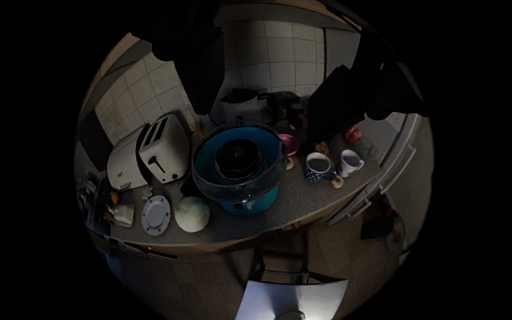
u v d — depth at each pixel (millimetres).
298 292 291
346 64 408
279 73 603
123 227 348
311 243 1002
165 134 402
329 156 492
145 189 491
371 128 434
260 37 431
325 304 205
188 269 906
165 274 813
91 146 401
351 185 394
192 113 653
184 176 504
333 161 473
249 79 600
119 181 446
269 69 577
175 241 338
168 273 831
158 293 570
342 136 558
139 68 340
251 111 446
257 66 554
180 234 356
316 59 552
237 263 967
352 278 600
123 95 387
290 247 1017
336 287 255
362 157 461
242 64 531
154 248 561
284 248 1020
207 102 59
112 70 136
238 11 200
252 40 439
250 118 460
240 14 236
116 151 461
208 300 666
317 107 65
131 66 299
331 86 51
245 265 950
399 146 280
